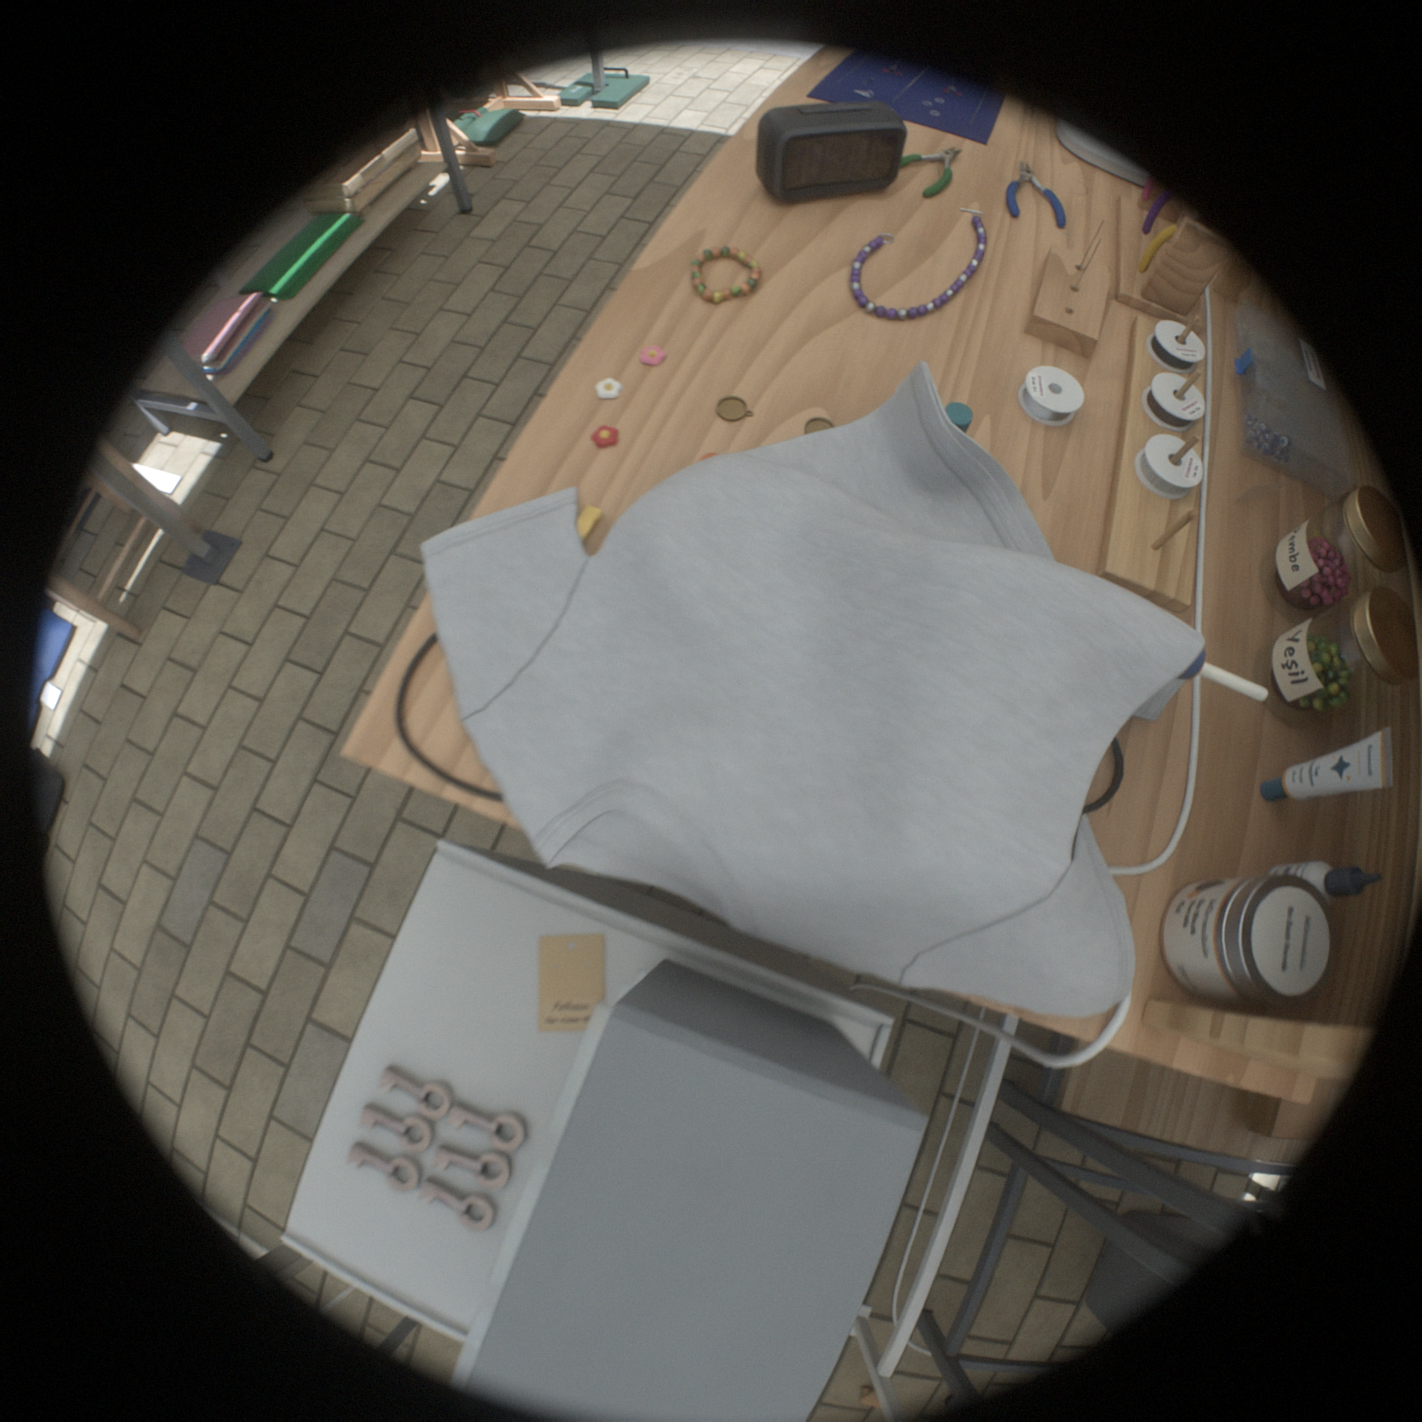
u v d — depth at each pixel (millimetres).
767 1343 210
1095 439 464
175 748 1145
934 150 572
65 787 1114
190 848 1097
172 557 1264
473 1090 429
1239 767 394
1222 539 443
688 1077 238
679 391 466
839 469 441
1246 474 463
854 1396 867
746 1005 374
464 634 399
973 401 470
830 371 474
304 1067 997
